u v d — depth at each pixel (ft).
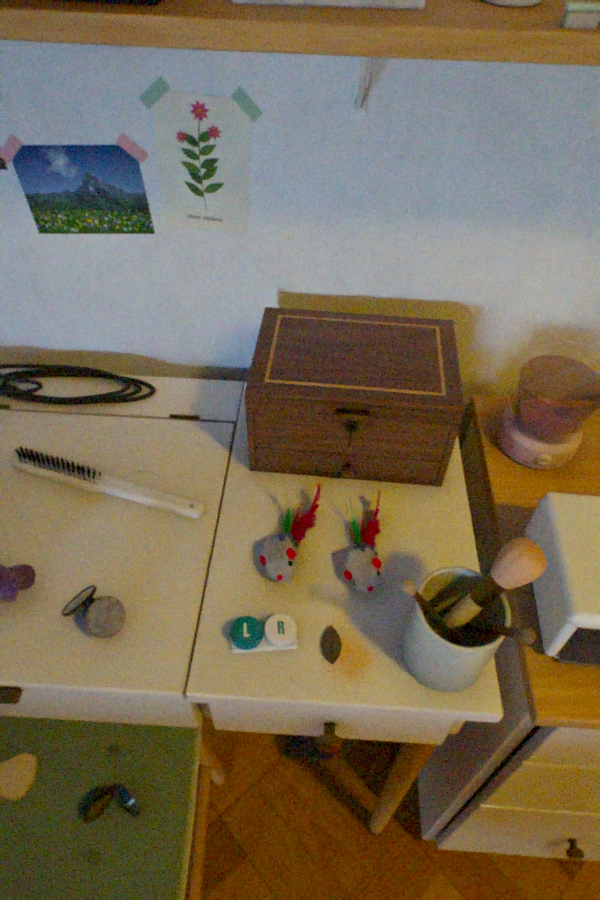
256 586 2.093
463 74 1.962
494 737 2.307
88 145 2.190
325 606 2.048
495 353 2.779
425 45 1.438
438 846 3.408
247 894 3.493
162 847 2.370
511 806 2.646
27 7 1.446
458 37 1.423
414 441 2.237
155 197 2.322
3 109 2.120
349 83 1.998
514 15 1.509
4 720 2.679
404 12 1.507
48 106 2.104
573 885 3.561
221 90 2.035
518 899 3.509
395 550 2.208
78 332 2.824
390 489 2.404
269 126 2.110
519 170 2.173
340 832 3.711
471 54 1.447
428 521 2.301
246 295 2.623
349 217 2.337
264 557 2.092
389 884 3.541
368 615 2.029
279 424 2.236
